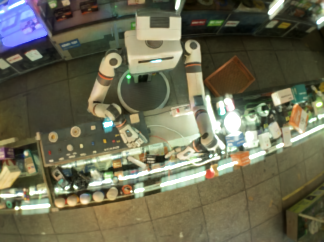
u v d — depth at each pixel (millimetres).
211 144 804
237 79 2353
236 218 2089
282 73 2506
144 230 1940
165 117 1169
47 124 1973
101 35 1784
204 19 1954
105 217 1909
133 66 1029
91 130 1046
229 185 2141
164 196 2030
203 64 2326
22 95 1972
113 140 1045
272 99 1306
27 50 1569
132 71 1097
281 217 2167
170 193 2043
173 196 2042
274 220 2148
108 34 1804
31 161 1008
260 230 2102
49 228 1781
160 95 1921
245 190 2157
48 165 1031
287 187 2244
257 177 2202
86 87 2097
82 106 2060
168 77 2238
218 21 2032
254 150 1190
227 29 2227
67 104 2039
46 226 1779
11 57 1540
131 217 1947
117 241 1877
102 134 1051
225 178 2147
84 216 1876
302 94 1261
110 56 952
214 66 2343
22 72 1923
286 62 2559
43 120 1972
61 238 1783
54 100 2024
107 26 1663
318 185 2335
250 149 1208
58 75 2072
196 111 1001
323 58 2790
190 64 1048
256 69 2435
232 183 2149
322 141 2461
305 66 2632
